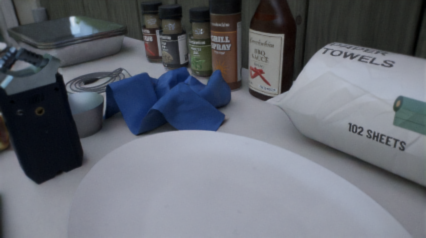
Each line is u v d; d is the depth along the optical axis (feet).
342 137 1.179
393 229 0.870
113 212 1.038
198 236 0.960
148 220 1.026
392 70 1.062
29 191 1.210
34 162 1.204
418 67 1.033
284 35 1.613
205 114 1.559
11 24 8.219
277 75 1.710
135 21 3.537
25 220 1.074
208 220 1.015
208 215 1.034
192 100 1.521
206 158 1.283
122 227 0.988
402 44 1.730
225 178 1.193
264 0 1.626
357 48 1.222
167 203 1.091
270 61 1.694
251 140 1.295
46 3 5.260
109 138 1.539
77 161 1.322
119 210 1.050
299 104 1.265
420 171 1.008
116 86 1.548
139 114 1.593
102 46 2.690
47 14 5.400
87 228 0.947
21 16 8.722
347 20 1.899
